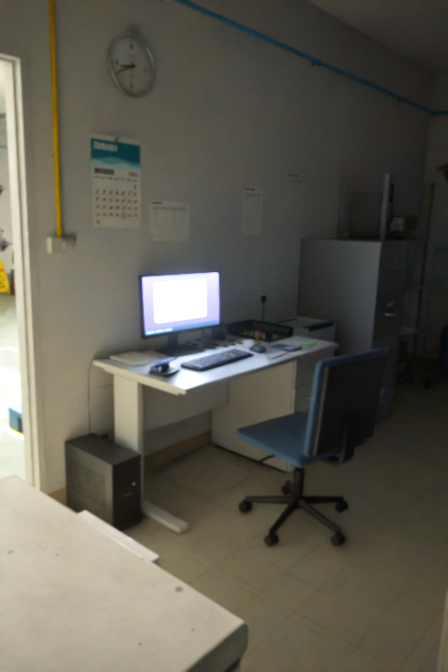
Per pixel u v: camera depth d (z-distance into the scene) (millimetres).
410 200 5273
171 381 2396
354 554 2407
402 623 1998
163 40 2734
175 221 2993
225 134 3182
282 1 3371
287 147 3653
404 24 3930
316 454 2255
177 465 3225
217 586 2169
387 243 3624
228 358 2745
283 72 3491
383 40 4283
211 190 3170
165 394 2925
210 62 2999
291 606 2069
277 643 1885
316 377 2178
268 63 3367
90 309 2667
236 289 3492
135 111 2676
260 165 3470
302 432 2578
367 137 4443
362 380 2318
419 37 4191
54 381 2579
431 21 3857
